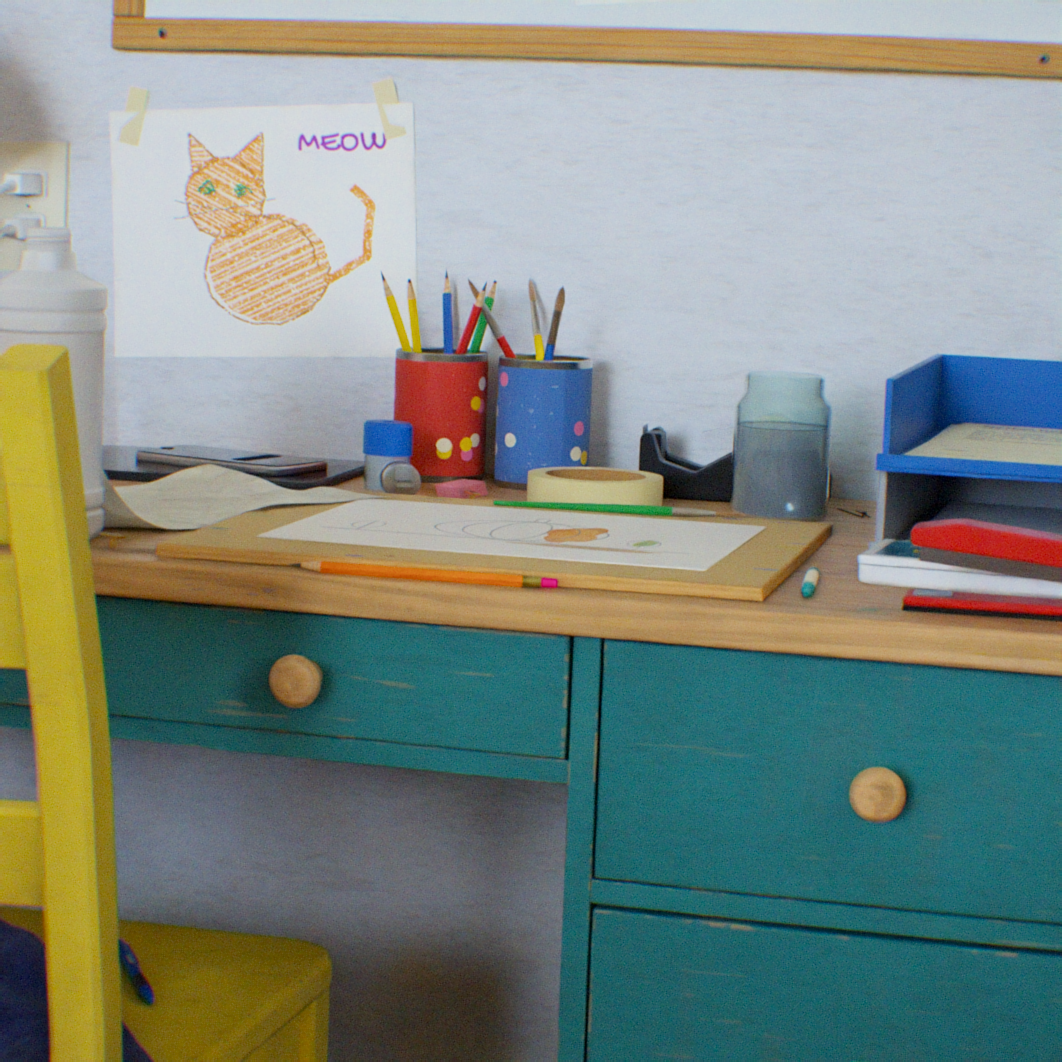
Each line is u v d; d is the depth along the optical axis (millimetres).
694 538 1908
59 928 1489
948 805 1678
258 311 2374
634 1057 1750
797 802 1702
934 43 2180
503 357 2230
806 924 1712
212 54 2358
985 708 1665
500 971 2394
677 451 2297
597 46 2251
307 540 1827
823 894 1705
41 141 2409
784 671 1694
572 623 1706
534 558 1793
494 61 2295
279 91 2346
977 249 2212
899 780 1658
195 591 1768
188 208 2379
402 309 2340
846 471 2262
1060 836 1662
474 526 1924
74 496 1415
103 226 2403
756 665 1698
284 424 2382
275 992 1794
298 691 1743
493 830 2380
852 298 2243
